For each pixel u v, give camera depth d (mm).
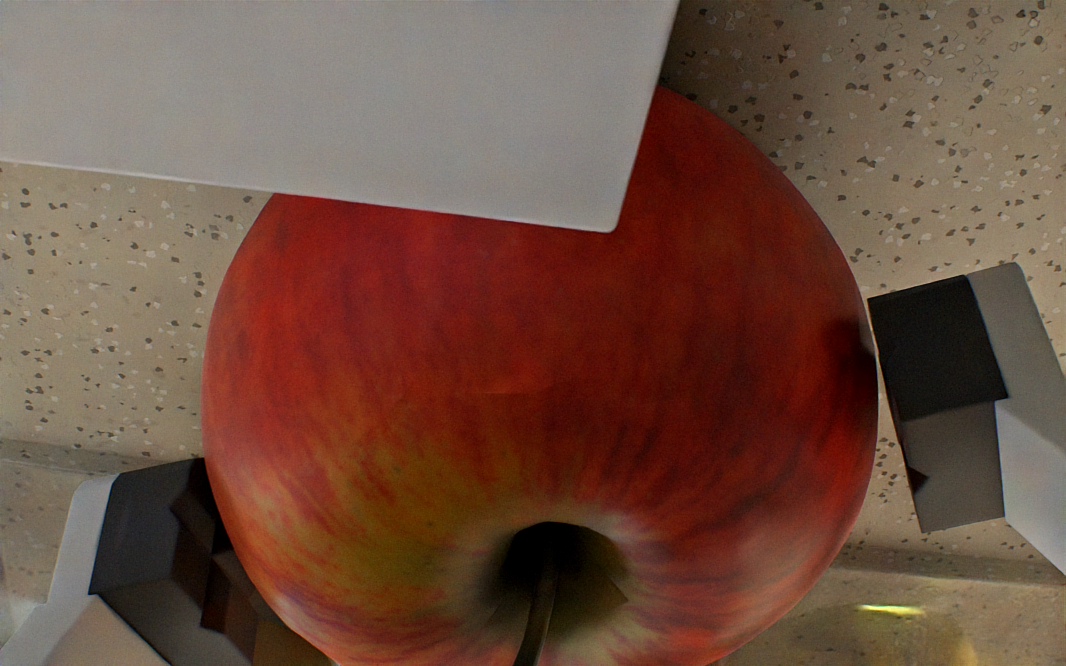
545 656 129
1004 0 143
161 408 190
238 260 131
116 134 76
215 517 139
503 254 111
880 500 207
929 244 169
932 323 118
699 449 112
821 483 119
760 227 121
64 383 186
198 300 175
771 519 117
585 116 76
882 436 196
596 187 79
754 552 118
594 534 123
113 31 71
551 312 109
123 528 133
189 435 194
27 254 168
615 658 128
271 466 116
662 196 117
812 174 161
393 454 111
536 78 74
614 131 77
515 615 126
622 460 111
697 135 127
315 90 74
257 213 164
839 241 168
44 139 76
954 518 123
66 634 125
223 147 77
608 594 125
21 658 124
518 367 109
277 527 117
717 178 122
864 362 126
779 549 119
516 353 109
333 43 72
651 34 72
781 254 121
